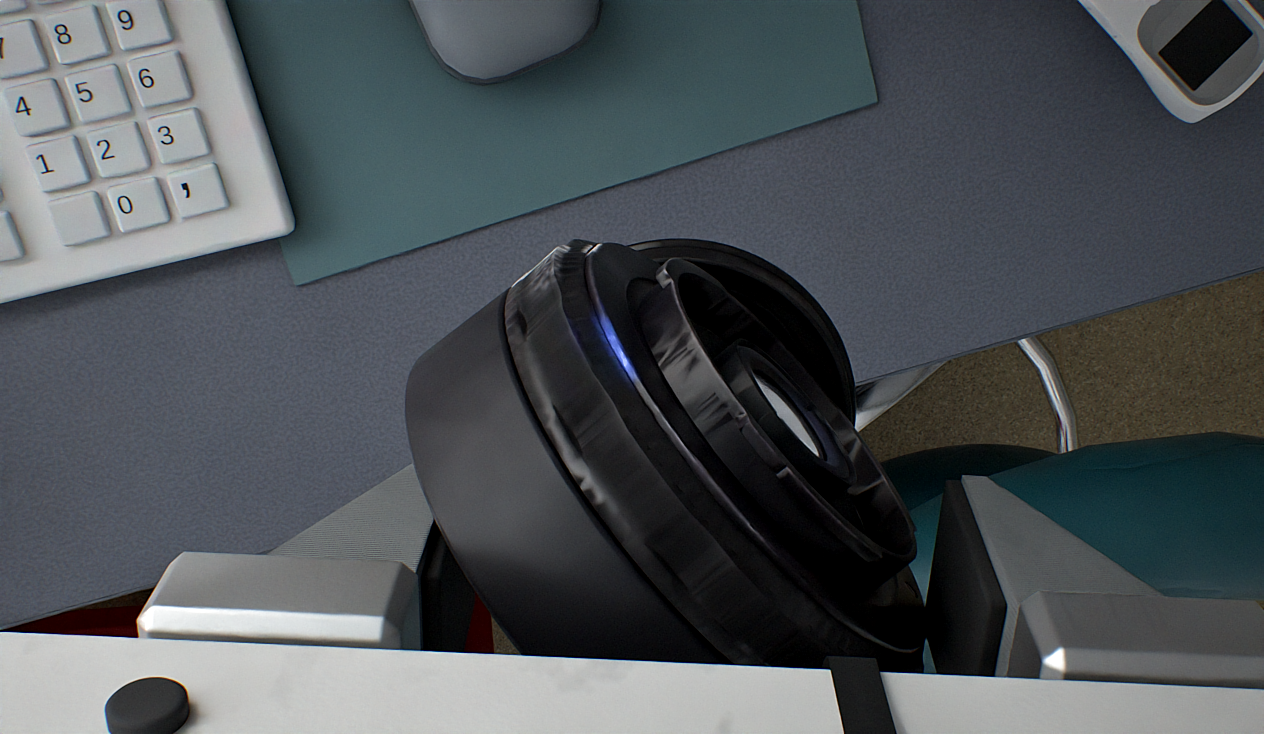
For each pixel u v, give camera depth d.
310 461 0.511
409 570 0.130
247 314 0.487
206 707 0.106
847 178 0.504
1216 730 0.109
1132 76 0.508
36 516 0.502
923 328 0.531
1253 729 0.109
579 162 0.484
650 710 0.108
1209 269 0.541
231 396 0.497
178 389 0.493
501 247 0.493
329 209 0.476
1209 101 0.466
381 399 0.507
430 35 0.436
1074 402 1.420
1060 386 1.131
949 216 0.516
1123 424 1.438
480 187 0.482
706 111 0.485
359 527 0.143
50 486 0.499
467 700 0.108
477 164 0.479
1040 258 0.528
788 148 0.497
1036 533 0.149
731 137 0.490
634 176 0.489
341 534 0.142
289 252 0.479
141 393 0.492
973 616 0.145
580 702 0.109
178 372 0.491
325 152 0.469
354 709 0.107
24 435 0.490
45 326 0.478
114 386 0.489
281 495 0.514
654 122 0.483
